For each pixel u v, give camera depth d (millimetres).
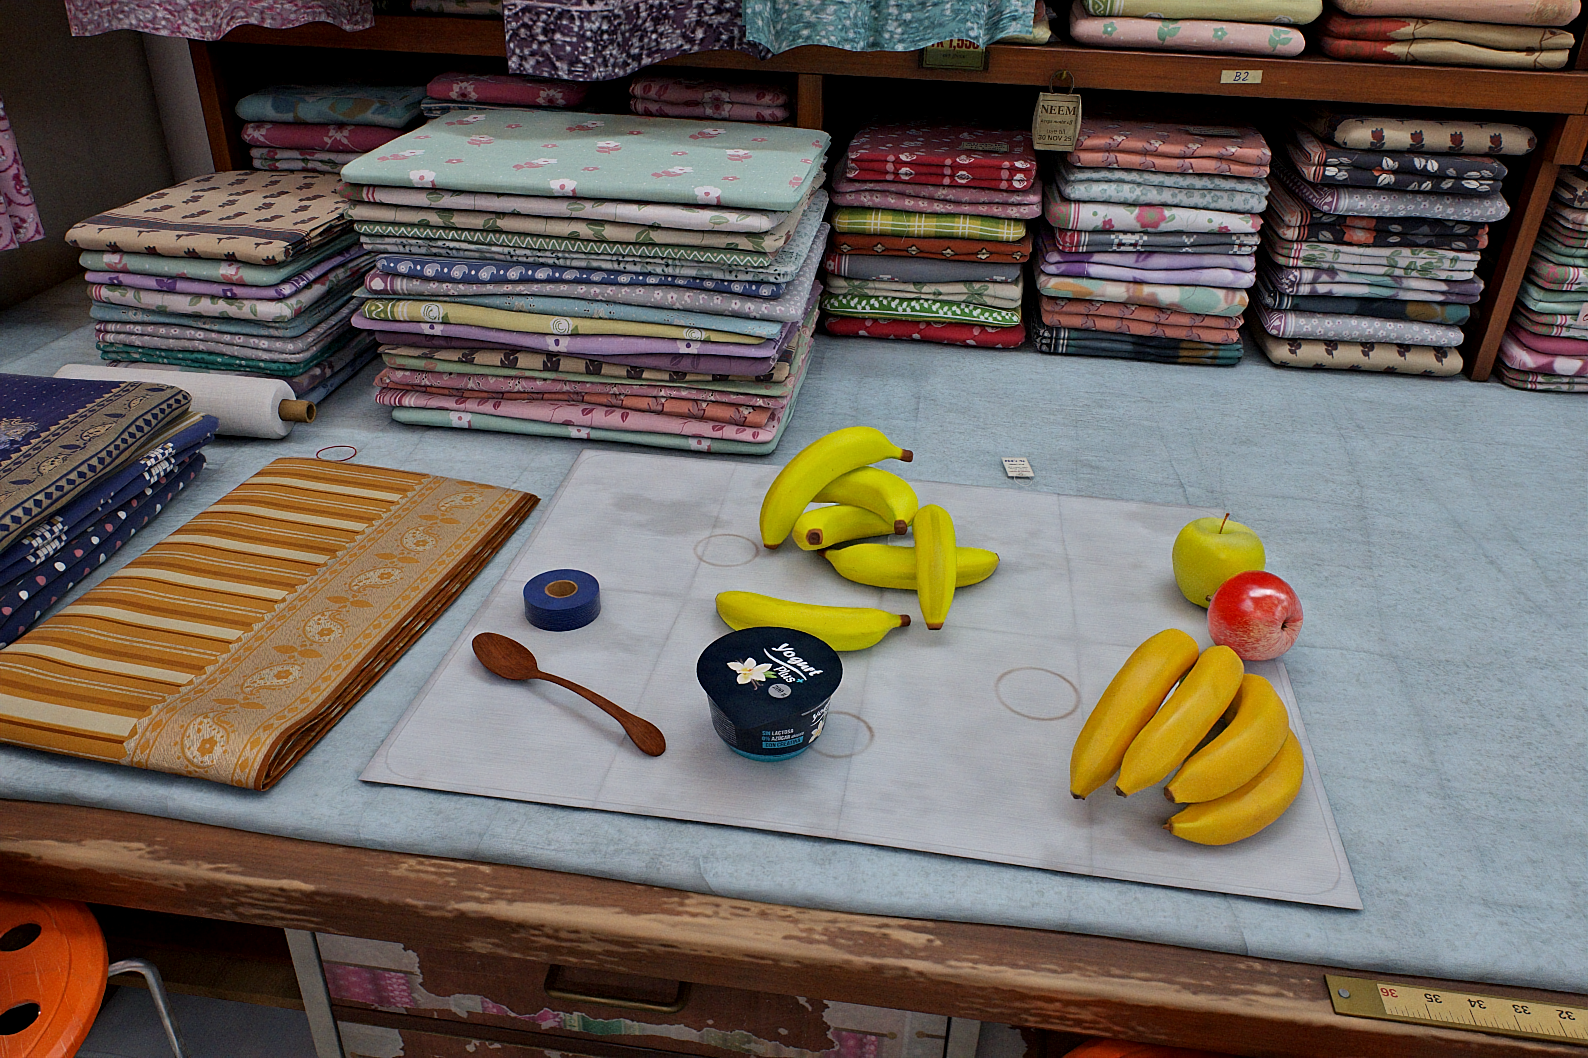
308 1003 979
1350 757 902
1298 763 838
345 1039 1001
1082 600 1070
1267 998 726
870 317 1603
